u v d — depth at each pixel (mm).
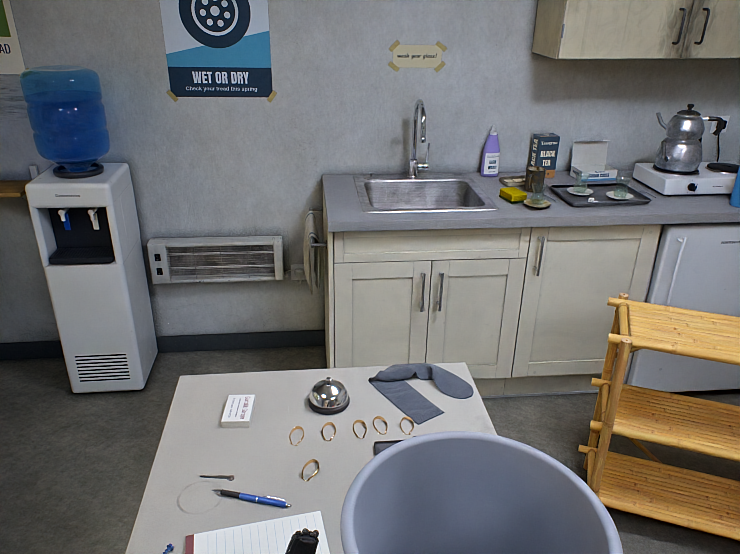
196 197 2813
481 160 2885
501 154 2883
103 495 2265
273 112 2690
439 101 2747
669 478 2237
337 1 2531
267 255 2933
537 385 2833
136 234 2764
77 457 2440
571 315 2621
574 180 2809
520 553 813
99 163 2579
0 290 2902
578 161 2869
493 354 2664
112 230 2482
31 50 2490
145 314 2873
